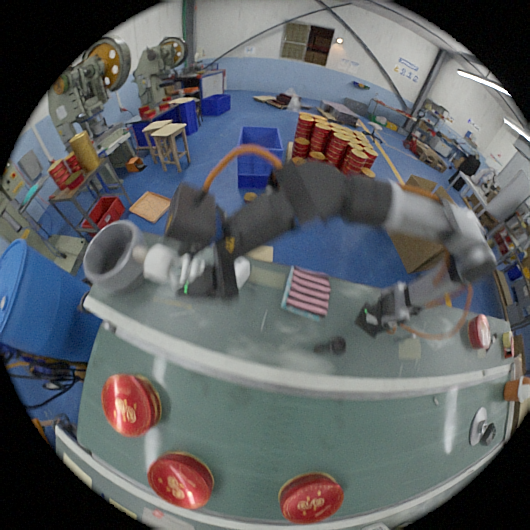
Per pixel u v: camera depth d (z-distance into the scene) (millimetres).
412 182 1325
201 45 2925
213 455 302
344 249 1613
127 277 409
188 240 165
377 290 586
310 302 524
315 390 426
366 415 392
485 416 325
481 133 3423
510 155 2642
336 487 239
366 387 430
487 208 1504
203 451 303
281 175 150
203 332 457
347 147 1541
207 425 344
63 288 517
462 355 489
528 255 1046
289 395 411
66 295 528
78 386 712
